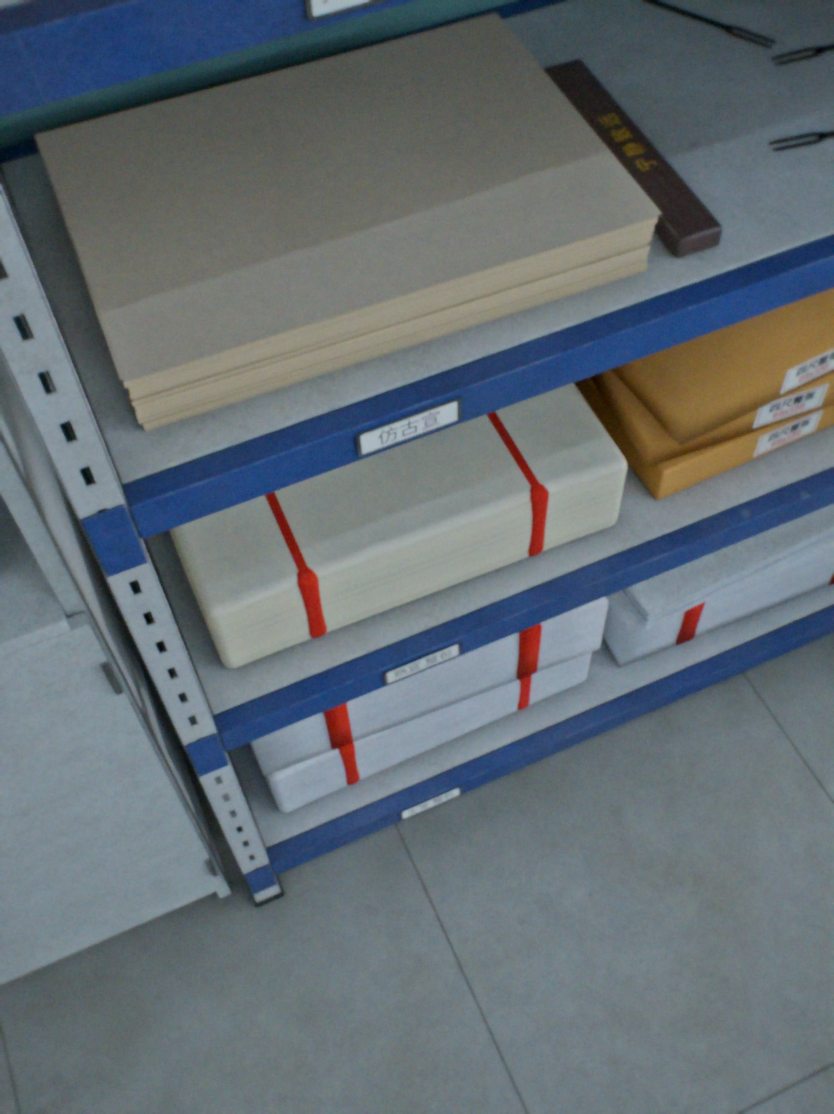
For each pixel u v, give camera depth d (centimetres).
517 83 107.0
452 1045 153.1
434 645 126.9
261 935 162.2
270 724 124.5
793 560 164.9
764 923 160.7
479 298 95.9
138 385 88.7
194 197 99.4
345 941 161.3
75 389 77.6
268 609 119.2
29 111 113.6
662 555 132.6
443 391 94.3
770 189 106.7
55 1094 151.5
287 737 143.3
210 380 91.5
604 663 169.9
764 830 168.2
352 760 153.6
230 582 117.9
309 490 124.2
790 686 181.1
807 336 128.2
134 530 90.7
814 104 113.6
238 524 122.0
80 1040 155.2
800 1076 149.5
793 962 157.6
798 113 112.9
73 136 104.9
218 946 161.5
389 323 94.3
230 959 160.5
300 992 157.6
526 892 164.3
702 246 101.7
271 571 118.4
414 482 124.3
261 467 91.4
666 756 175.2
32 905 137.5
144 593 97.9
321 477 125.2
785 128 111.6
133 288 93.3
